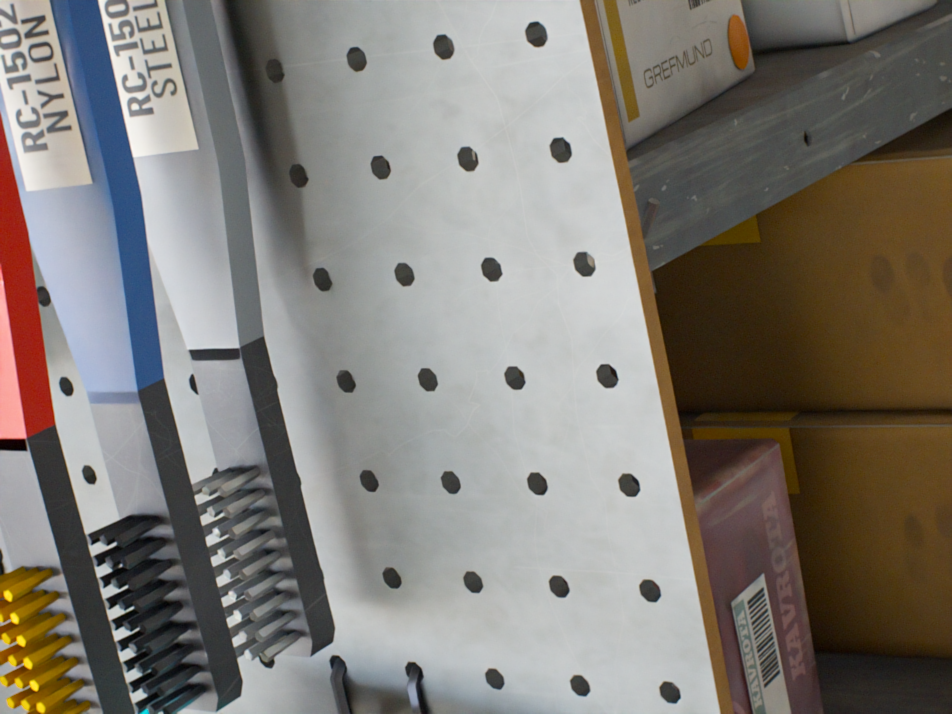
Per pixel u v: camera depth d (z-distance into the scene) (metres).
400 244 0.514
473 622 0.537
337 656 0.575
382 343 0.527
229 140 0.504
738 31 0.737
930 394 0.881
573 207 0.482
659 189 0.645
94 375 0.497
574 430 0.501
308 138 0.521
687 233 0.656
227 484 0.515
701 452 0.712
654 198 0.643
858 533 0.909
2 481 0.474
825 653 0.938
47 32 0.472
